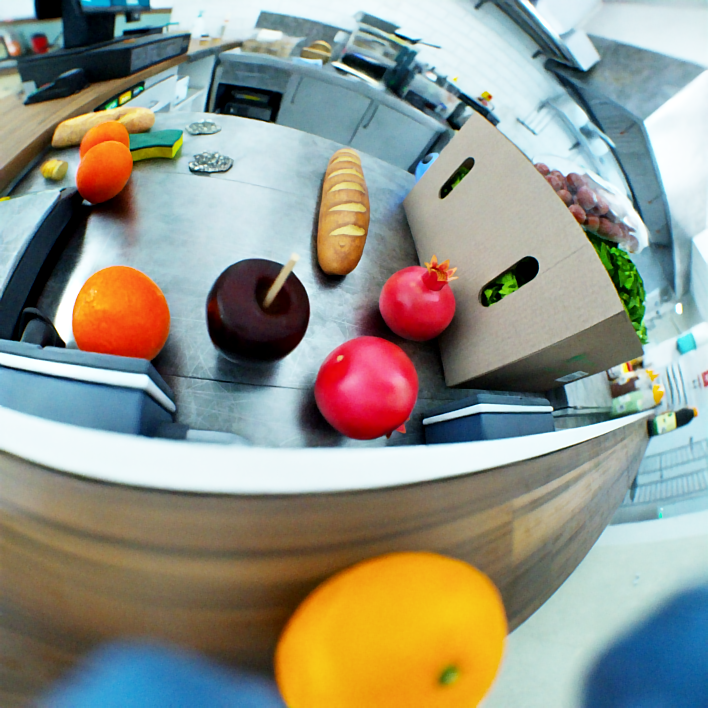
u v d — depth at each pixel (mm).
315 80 864
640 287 157
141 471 60
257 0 443
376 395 186
